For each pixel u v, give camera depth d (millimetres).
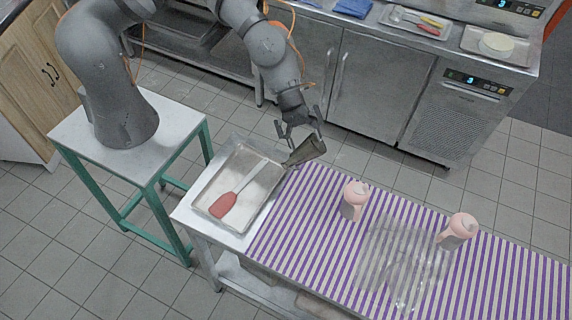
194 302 1820
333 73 2026
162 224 1478
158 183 2222
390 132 2158
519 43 1645
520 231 2069
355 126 2258
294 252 1059
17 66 1864
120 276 1890
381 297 988
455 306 977
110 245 1987
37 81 2015
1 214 2086
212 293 1846
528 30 1616
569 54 3000
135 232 1888
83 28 996
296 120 1037
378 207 1149
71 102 2332
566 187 2245
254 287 1670
